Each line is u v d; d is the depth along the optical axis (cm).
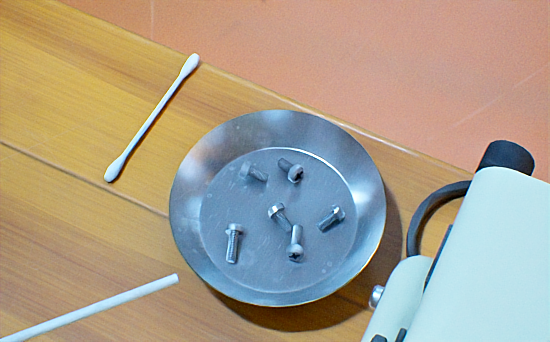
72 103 56.2
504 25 155.0
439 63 152.1
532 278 33.9
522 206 35.1
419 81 150.7
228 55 153.1
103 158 54.7
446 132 146.9
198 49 153.6
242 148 53.3
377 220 50.7
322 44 153.8
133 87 56.7
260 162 53.2
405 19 155.7
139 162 54.6
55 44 58.0
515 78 150.8
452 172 54.1
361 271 51.7
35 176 54.3
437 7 156.6
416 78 151.0
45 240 52.6
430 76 151.1
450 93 149.8
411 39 154.1
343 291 51.2
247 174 52.3
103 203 53.5
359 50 153.3
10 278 51.7
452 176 54.0
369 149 54.8
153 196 53.7
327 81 150.9
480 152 145.4
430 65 152.0
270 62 152.5
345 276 49.4
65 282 51.6
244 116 53.1
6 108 56.1
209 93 56.5
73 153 54.9
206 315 50.7
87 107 56.1
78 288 51.4
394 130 147.1
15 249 52.4
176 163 54.5
